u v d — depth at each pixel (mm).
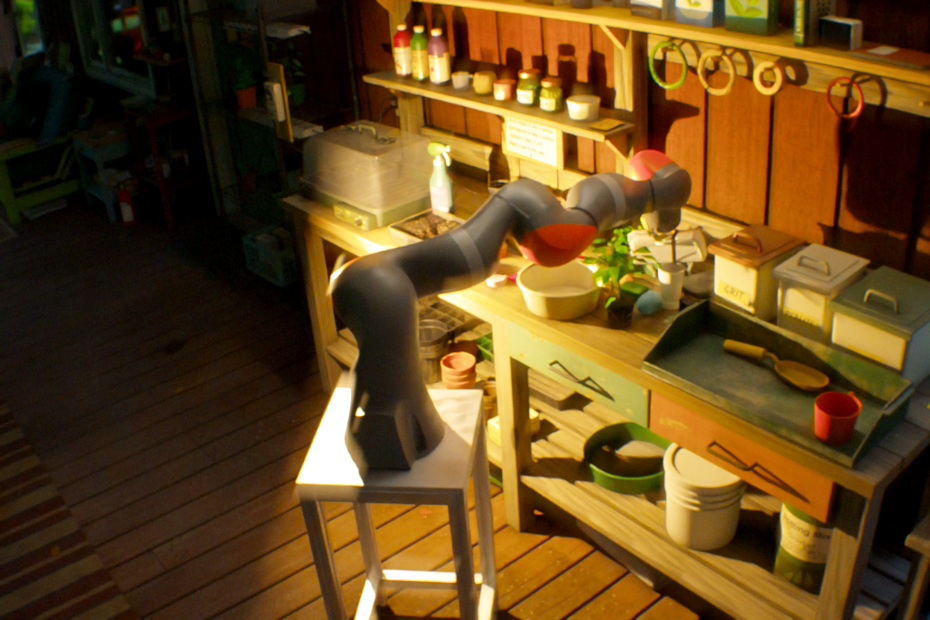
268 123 3850
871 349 1972
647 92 2714
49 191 6119
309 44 4169
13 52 9288
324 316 3632
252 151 5381
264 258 4479
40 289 5015
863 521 1825
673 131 2678
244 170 4454
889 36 2016
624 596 2683
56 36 7639
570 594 2712
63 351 4332
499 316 2630
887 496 2495
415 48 3230
